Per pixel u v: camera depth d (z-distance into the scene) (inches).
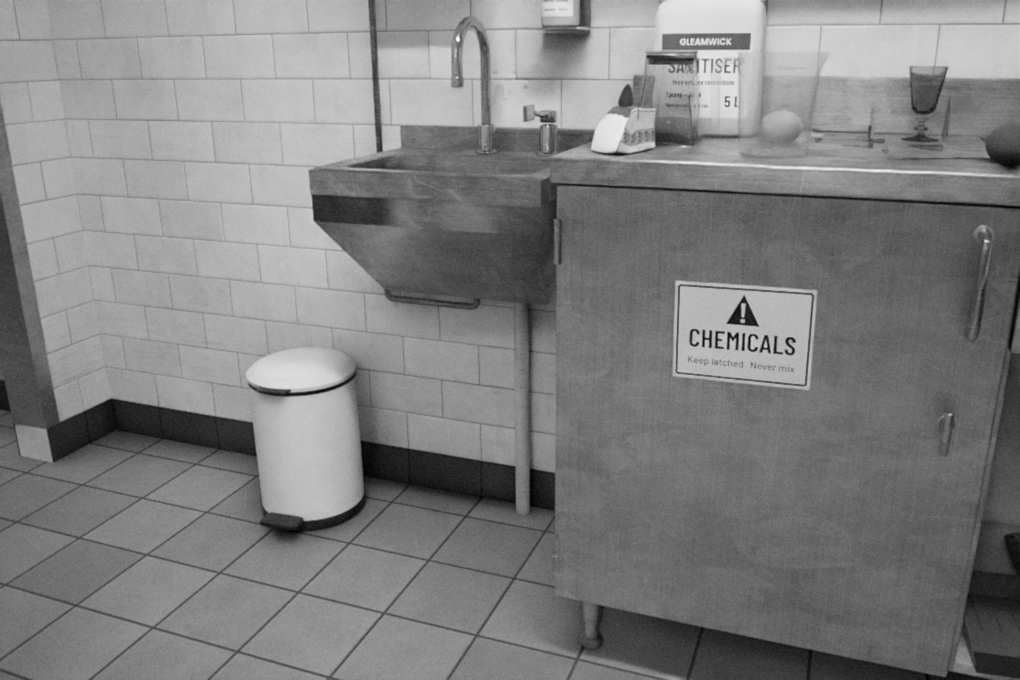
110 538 78.48
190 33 81.47
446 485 86.36
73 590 70.85
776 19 63.34
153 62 83.93
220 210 86.31
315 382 75.72
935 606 50.94
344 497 80.37
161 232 89.84
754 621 55.52
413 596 69.93
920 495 49.32
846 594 52.72
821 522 51.93
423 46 73.65
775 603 54.61
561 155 50.98
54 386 92.28
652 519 55.95
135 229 90.98
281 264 85.61
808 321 48.66
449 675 61.03
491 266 64.23
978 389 46.51
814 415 50.15
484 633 65.42
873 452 49.56
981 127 59.86
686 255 50.05
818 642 54.35
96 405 97.95
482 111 70.27
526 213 58.70
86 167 90.89
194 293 90.68
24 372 90.29
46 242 89.47
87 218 92.94
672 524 55.54
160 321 93.56
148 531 79.61
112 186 90.38
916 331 46.77
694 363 51.79
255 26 78.79
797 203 47.01
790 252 47.92
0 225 85.17
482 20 71.17
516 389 78.22
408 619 67.10
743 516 53.62
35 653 63.34
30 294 88.22
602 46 68.37
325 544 77.38
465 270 65.80
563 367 54.98
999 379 45.98
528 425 79.46
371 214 62.98
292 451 77.04
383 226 62.99
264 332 88.89
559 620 66.83
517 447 79.99
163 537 78.62
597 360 54.00
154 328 94.17
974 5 58.65
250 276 87.41
